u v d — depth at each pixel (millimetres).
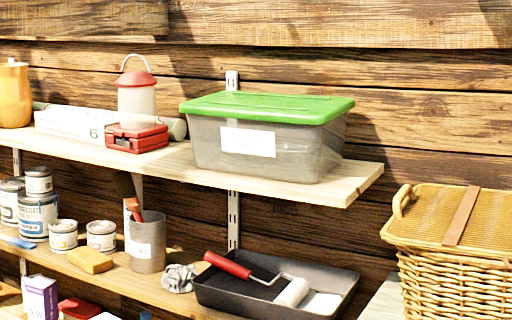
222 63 1381
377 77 1152
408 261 845
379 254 1146
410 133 1109
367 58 1165
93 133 1420
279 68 1290
